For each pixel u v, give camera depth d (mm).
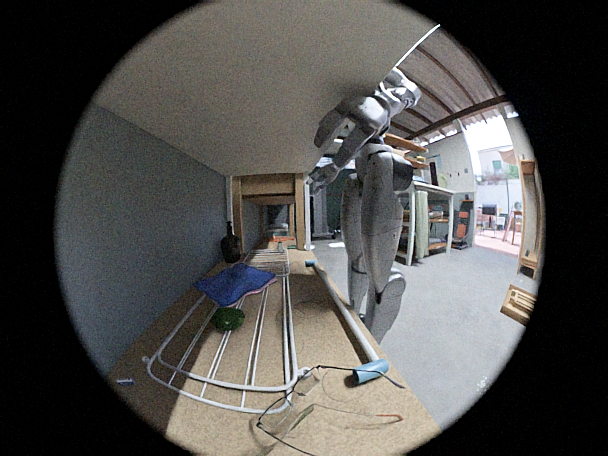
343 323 300
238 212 1030
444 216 1468
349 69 152
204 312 321
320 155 637
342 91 220
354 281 569
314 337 264
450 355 227
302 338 263
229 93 203
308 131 414
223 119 294
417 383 201
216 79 152
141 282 227
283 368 185
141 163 223
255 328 283
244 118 311
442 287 728
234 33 61
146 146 224
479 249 1179
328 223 3990
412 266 1221
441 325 416
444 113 1364
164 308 294
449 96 877
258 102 254
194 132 314
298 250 1001
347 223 537
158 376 84
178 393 75
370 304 354
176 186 411
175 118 217
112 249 143
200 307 340
